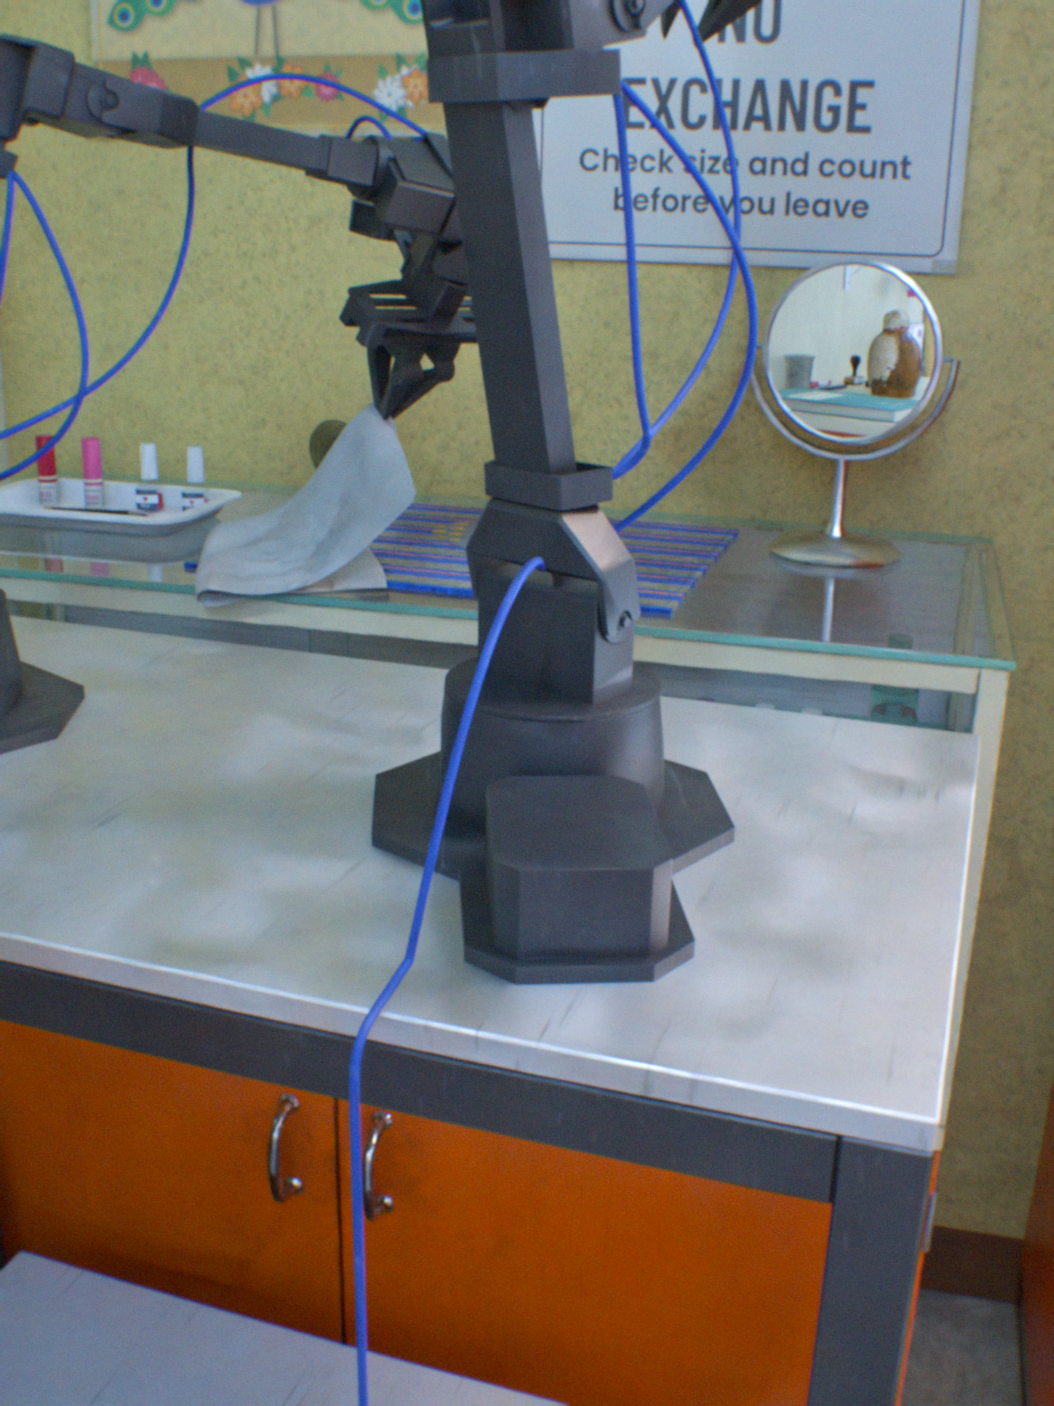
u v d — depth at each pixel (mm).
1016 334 1419
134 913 721
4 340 1707
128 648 1147
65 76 867
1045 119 1354
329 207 1558
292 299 1600
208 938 698
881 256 1425
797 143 1413
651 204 1466
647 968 666
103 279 1651
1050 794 1549
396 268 1560
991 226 1395
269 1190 1412
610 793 743
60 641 1162
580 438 1565
